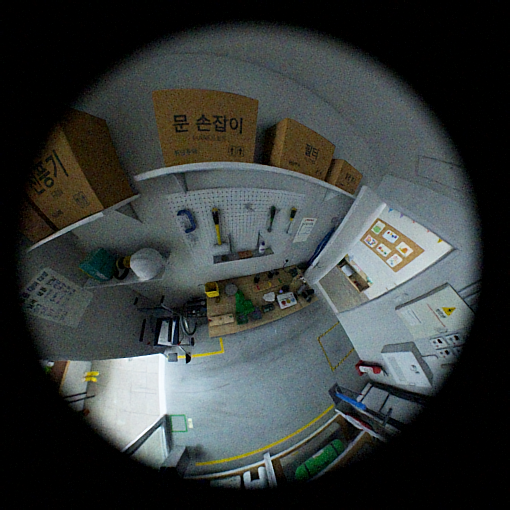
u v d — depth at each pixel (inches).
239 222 24.31
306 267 64.65
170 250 24.70
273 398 25.46
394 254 43.55
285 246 37.19
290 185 20.76
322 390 24.85
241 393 27.47
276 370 36.59
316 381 29.31
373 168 18.12
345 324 49.71
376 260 59.91
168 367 30.70
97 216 5.66
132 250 19.69
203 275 37.87
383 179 21.59
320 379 29.69
